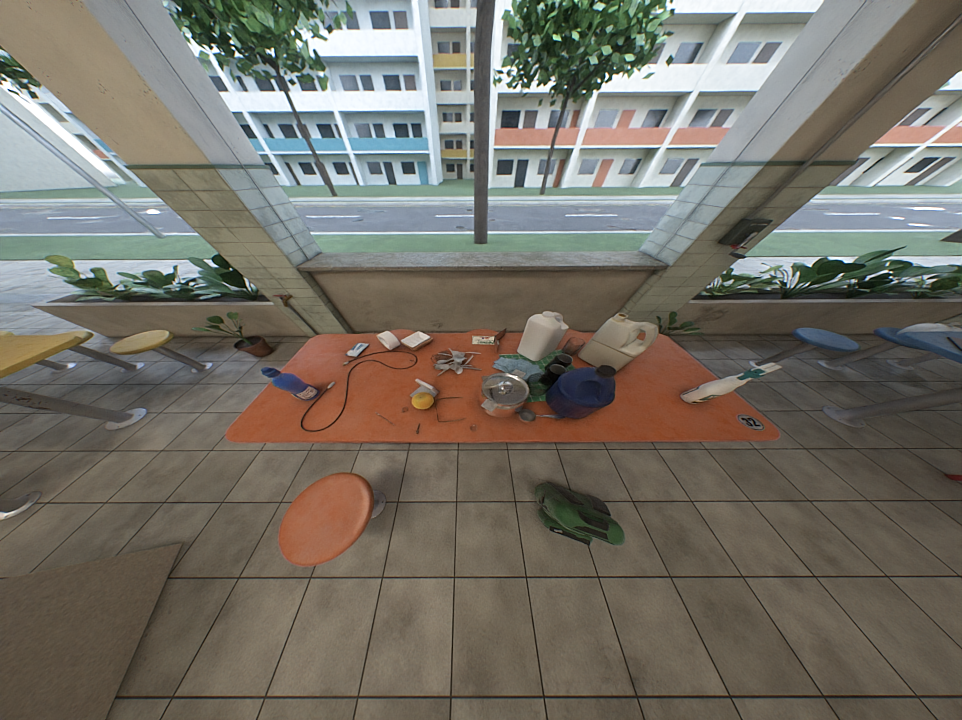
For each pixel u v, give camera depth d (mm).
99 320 1912
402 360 924
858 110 841
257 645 748
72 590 672
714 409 731
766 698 669
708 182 1207
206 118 958
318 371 876
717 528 985
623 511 1035
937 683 687
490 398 633
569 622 783
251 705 664
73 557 920
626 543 947
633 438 654
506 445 1283
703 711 654
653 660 722
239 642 753
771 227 1218
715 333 2100
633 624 779
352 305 1852
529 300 1807
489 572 880
